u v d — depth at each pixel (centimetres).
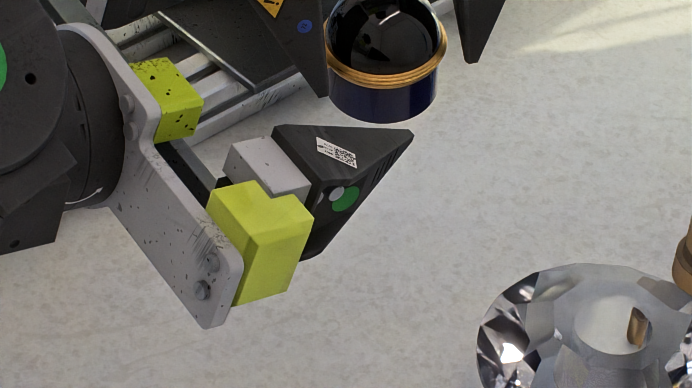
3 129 41.8
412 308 80.8
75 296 80.6
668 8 98.5
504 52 95.0
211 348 78.6
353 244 83.7
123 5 58.4
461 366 78.3
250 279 49.8
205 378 77.3
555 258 83.6
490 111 91.3
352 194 53.6
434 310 80.8
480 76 93.4
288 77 87.8
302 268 82.4
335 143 53.0
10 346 78.2
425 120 90.6
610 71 94.2
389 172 87.6
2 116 41.8
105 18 58.3
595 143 89.8
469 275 82.5
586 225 85.3
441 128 90.2
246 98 89.4
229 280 49.1
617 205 86.5
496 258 83.4
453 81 93.0
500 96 92.3
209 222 49.8
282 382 77.3
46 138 42.4
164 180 50.5
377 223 84.9
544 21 97.2
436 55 59.6
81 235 83.5
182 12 90.5
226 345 78.7
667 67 94.6
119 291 80.9
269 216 49.5
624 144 89.8
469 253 83.6
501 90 92.6
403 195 86.4
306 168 51.2
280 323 79.8
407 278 82.2
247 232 48.7
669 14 98.1
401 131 56.1
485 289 81.9
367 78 59.0
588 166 88.5
